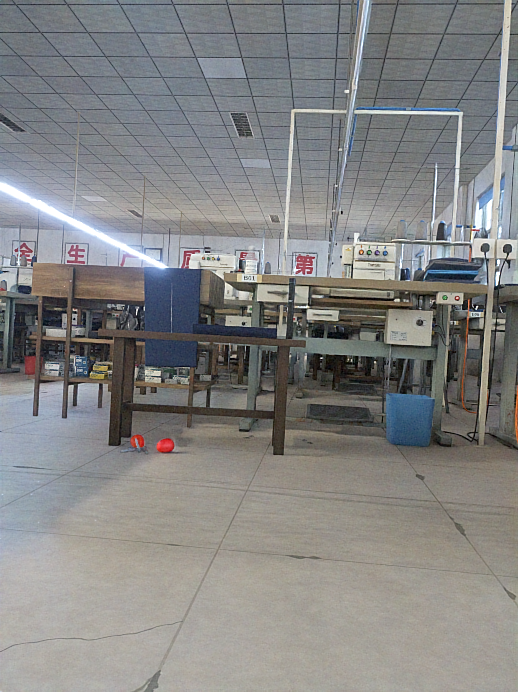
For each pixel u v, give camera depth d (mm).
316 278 2755
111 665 784
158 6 6528
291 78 8120
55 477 1759
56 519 1372
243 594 1026
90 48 7588
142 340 2957
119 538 1269
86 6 6611
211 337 2283
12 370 5631
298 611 973
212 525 1393
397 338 2892
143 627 890
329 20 6613
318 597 1031
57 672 761
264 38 7087
